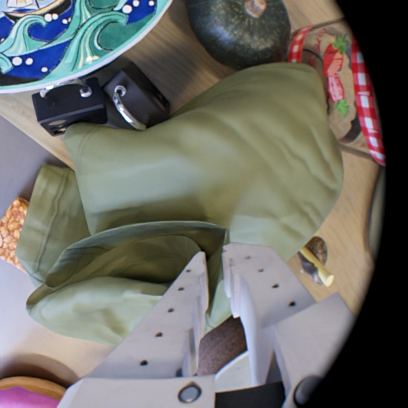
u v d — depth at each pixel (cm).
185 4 15.4
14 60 11.8
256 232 11.4
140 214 16.0
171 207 14.1
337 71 8.9
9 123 20.9
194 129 12.3
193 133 12.3
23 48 11.6
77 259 19.1
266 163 10.7
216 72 17.6
